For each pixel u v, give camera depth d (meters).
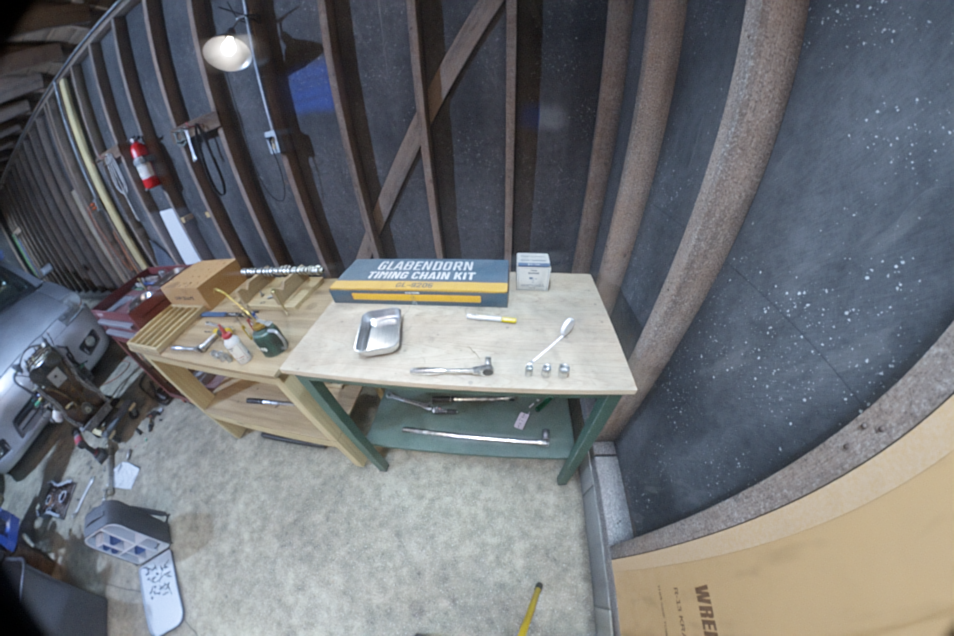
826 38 0.174
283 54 0.918
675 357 0.620
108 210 1.303
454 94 1.070
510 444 1.004
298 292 0.919
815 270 0.272
